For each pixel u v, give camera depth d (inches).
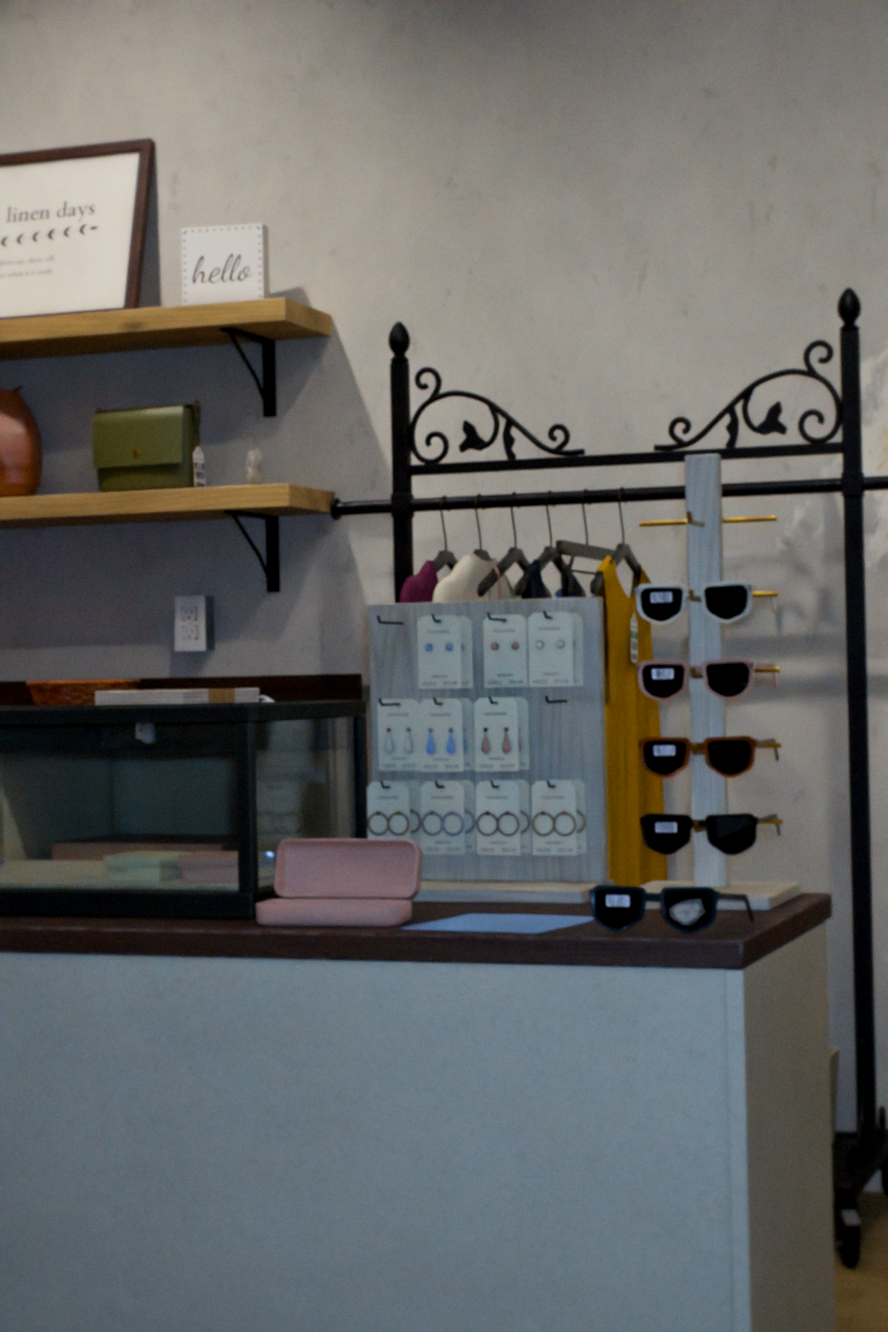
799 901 105.42
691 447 175.89
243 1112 97.94
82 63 193.27
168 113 190.61
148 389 191.20
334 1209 96.55
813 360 172.79
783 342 173.55
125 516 183.90
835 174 172.26
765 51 174.02
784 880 173.48
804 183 173.03
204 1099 98.54
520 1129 93.84
